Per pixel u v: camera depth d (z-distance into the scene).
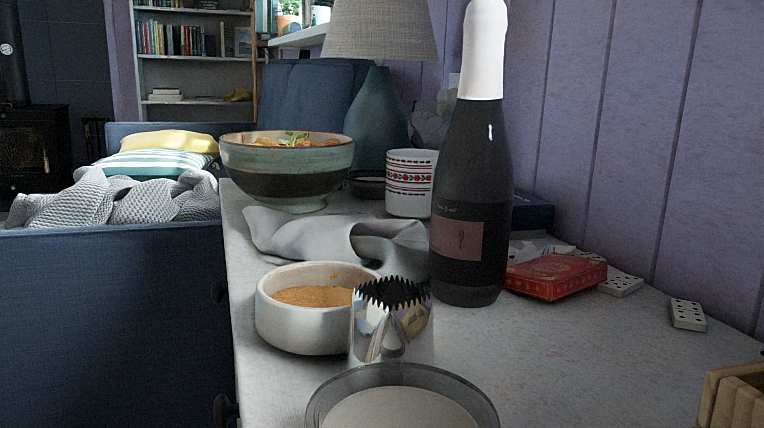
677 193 0.518
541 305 0.489
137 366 1.085
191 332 1.098
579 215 0.659
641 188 0.562
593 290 0.526
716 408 0.280
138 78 3.371
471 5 0.431
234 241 0.636
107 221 1.267
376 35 0.845
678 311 0.466
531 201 0.680
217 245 1.065
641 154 0.559
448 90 0.936
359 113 0.924
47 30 3.394
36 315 1.004
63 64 3.467
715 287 0.484
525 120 0.761
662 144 0.532
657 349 0.417
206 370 1.128
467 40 0.437
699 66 0.488
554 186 0.705
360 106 0.928
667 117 0.525
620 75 0.583
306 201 0.752
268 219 0.670
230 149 0.714
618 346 0.420
